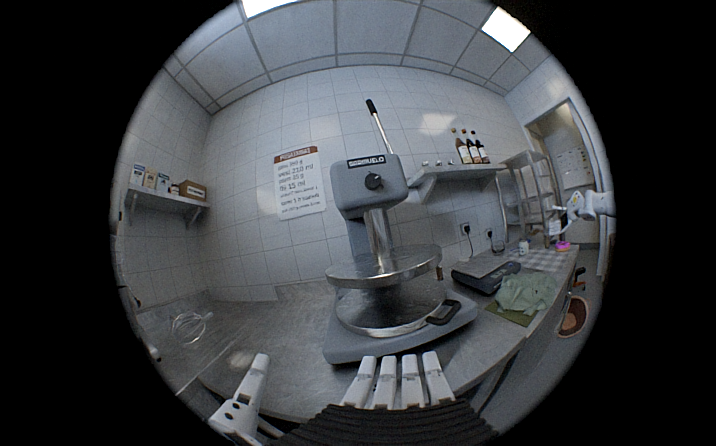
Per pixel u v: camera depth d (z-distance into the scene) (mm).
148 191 201
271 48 499
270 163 834
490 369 129
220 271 762
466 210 900
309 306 657
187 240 638
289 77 874
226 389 101
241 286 771
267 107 856
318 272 816
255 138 836
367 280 287
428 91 956
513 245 716
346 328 334
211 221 778
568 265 195
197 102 532
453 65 845
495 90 1033
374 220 425
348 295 510
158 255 330
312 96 882
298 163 840
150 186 234
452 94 979
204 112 688
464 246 883
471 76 937
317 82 895
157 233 346
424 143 908
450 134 933
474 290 474
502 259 499
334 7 275
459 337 263
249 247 794
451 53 691
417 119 920
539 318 156
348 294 519
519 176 981
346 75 915
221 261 769
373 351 265
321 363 277
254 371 64
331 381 214
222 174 804
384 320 312
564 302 182
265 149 837
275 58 615
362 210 426
